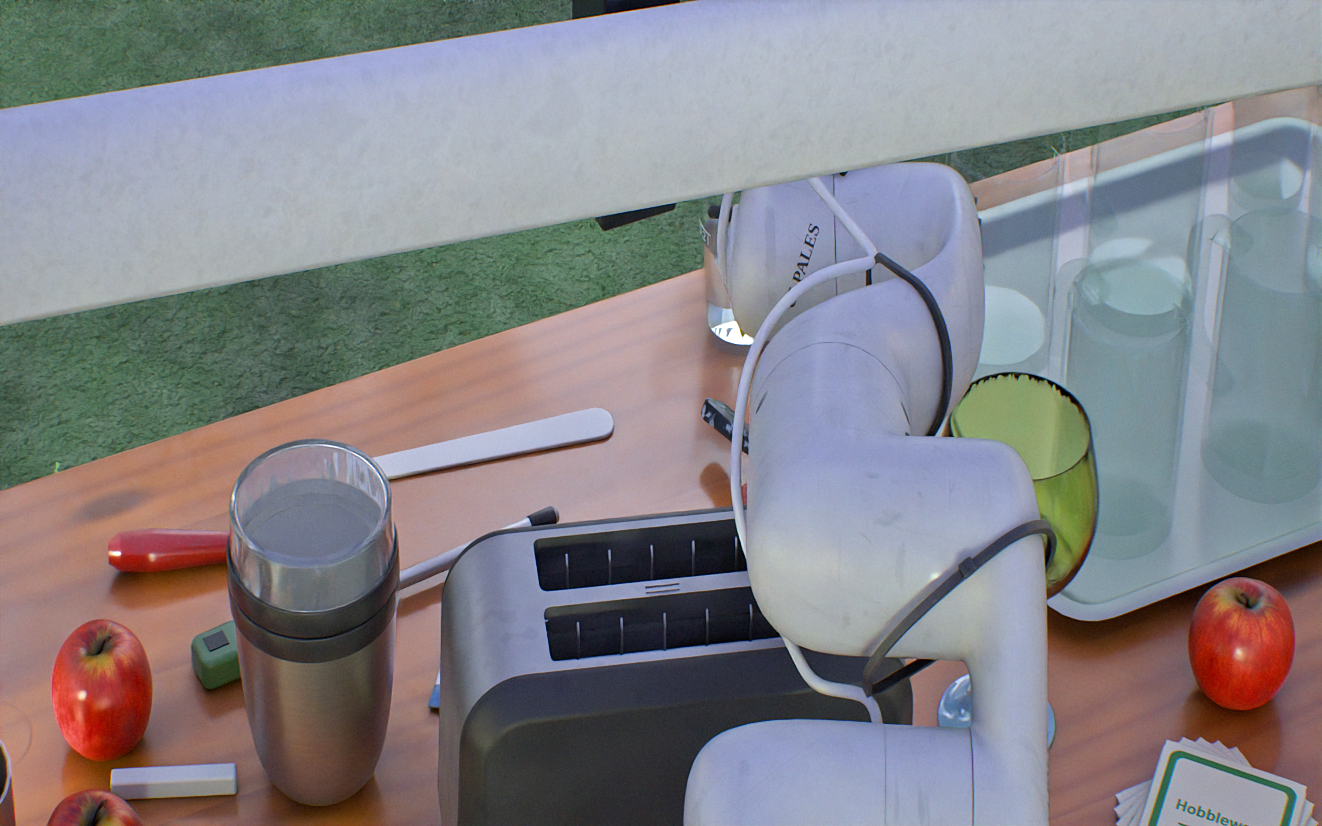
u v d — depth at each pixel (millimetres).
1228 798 2087
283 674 2008
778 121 853
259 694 2030
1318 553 2263
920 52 863
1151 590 2212
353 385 2371
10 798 1933
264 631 1995
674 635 1954
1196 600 2229
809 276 1715
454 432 2337
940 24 862
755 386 1695
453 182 817
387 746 2122
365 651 2013
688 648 1953
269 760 2059
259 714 2040
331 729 2029
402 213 814
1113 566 2250
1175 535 2273
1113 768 2119
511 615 1923
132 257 786
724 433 2296
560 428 2337
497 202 825
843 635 1588
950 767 1543
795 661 1635
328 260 812
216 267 798
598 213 844
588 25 825
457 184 818
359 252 814
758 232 1811
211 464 2309
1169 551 2261
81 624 2196
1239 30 909
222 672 2150
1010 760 1540
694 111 840
